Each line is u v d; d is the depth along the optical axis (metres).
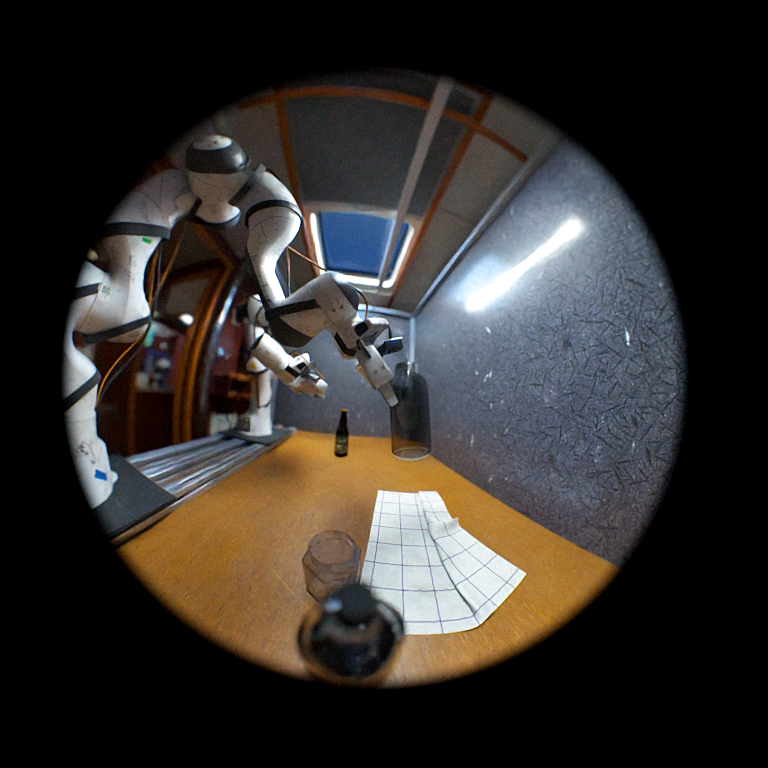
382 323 0.296
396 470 0.558
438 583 0.109
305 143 0.178
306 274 1.012
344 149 0.224
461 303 0.611
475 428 0.477
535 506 0.192
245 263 0.750
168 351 1.400
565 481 0.151
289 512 0.249
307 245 0.698
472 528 0.219
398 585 0.113
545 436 0.228
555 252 0.175
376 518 0.277
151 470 0.120
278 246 0.214
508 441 0.332
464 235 0.579
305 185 0.356
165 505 0.092
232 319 0.867
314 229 0.642
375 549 0.186
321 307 0.237
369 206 0.485
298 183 0.340
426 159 0.246
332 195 0.423
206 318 0.618
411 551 0.181
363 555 0.171
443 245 0.683
